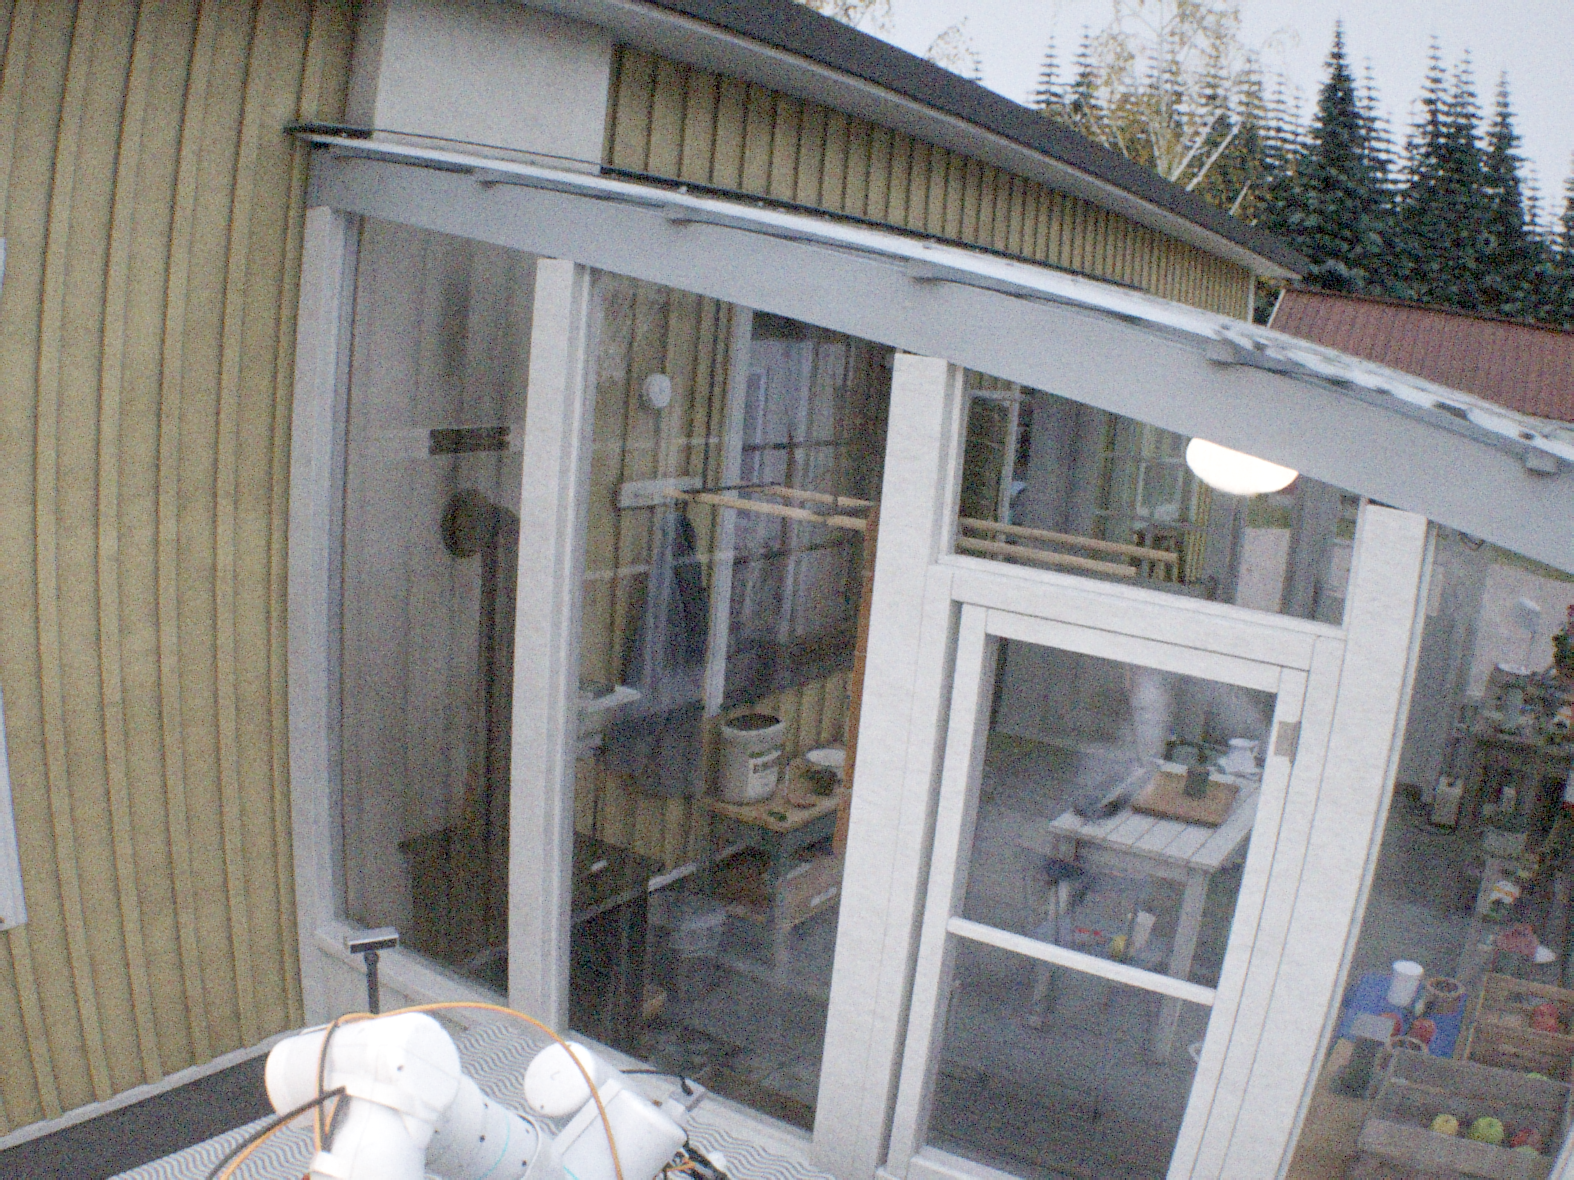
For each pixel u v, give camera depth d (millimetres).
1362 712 1722
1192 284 8187
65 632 2508
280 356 2846
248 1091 3082
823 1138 2318
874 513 2447
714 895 4663
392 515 3085
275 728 3016
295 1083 1141
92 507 2520
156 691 2731
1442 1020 2594
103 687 2597
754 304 2190
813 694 5080
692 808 4543
